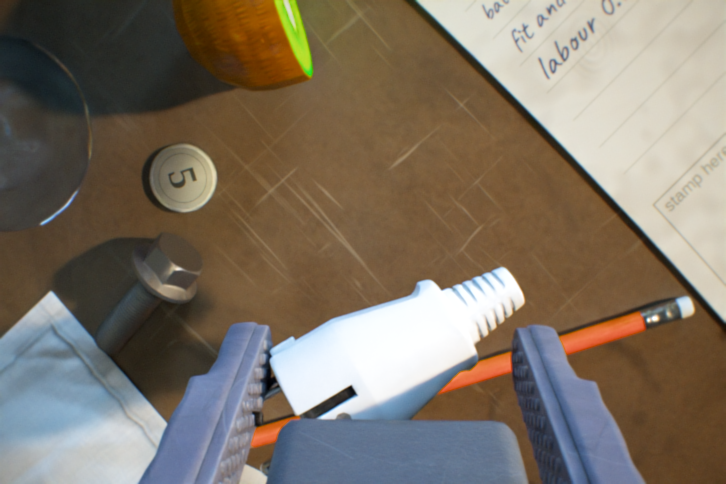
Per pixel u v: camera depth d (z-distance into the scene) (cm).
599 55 25.6
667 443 29.4
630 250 27.5
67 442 30.7
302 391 19.9
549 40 25.6
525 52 25.8
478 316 20.8
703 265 27.2
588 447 15.4
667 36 25.3
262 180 27.9
